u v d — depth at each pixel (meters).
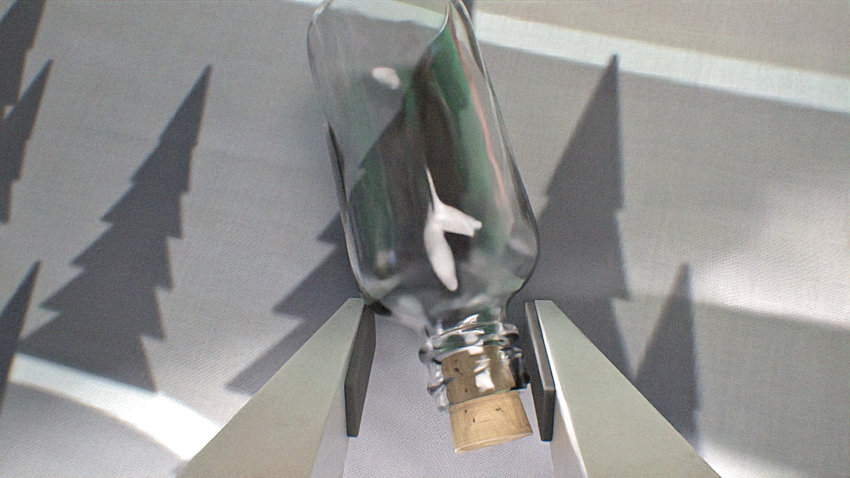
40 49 0.211
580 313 0.155
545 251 0.161
